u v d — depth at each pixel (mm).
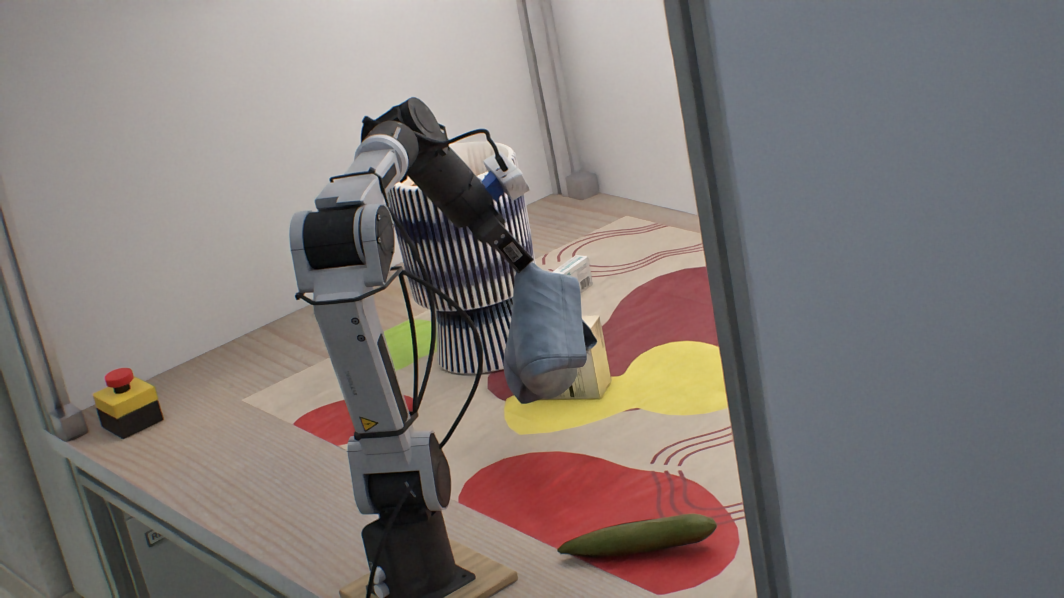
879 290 1321
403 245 2446
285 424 2459
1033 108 1396
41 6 2456
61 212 2542
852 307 1306
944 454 1414
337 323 1811
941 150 1334
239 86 2682
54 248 2547
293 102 2747
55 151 2516
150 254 2647
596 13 2889
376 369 1839
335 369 1850
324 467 2321
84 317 2600
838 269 1287
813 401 1300
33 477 3769
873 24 1258
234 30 2657
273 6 2690
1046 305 1461
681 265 2717
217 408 2547
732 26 1172
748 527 1348
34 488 3775
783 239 1244
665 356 2439
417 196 2378
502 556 2041
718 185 1221
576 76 2995
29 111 2478
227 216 2717
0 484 3806
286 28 2712
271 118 2729
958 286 1380
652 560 1975
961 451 1428
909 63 1291
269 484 2305
